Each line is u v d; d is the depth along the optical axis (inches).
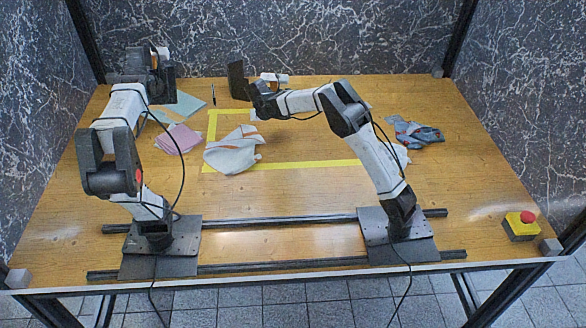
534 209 45.79
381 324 65.20
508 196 47.16
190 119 55.93
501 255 41.03
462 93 62.65
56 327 44.77
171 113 56.64
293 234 42.13
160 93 38.59
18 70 41.28
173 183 46.90
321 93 35.23
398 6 57.94
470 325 59.00
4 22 39.18
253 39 59.85
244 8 56.18
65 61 51.48
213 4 55.36
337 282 70.55
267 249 40.66
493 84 54.08
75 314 64.61
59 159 49.09
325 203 45.43
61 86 50.23
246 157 49.00
